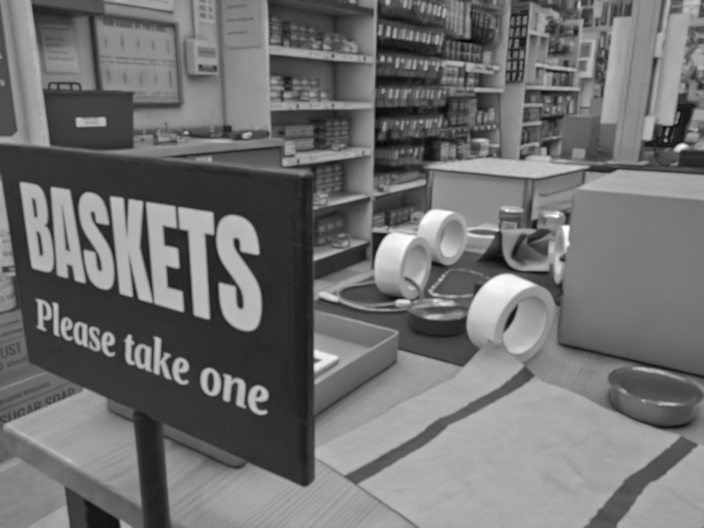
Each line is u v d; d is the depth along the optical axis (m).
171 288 0.330
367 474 0.551
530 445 0.597
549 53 7.530
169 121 3.066
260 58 3.119
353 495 0.524
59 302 0.400
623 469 0.558
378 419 0.645
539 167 2.144
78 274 0.380
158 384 0.357
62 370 0.418
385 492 0.526
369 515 0.499
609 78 2.462
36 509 1.693
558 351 0.825
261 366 0.303
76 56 2.611
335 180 4.139
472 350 0.819
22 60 2.013
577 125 2.655
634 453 0.588
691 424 0.644
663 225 0.736
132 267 0.346
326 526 0.486
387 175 4.548
